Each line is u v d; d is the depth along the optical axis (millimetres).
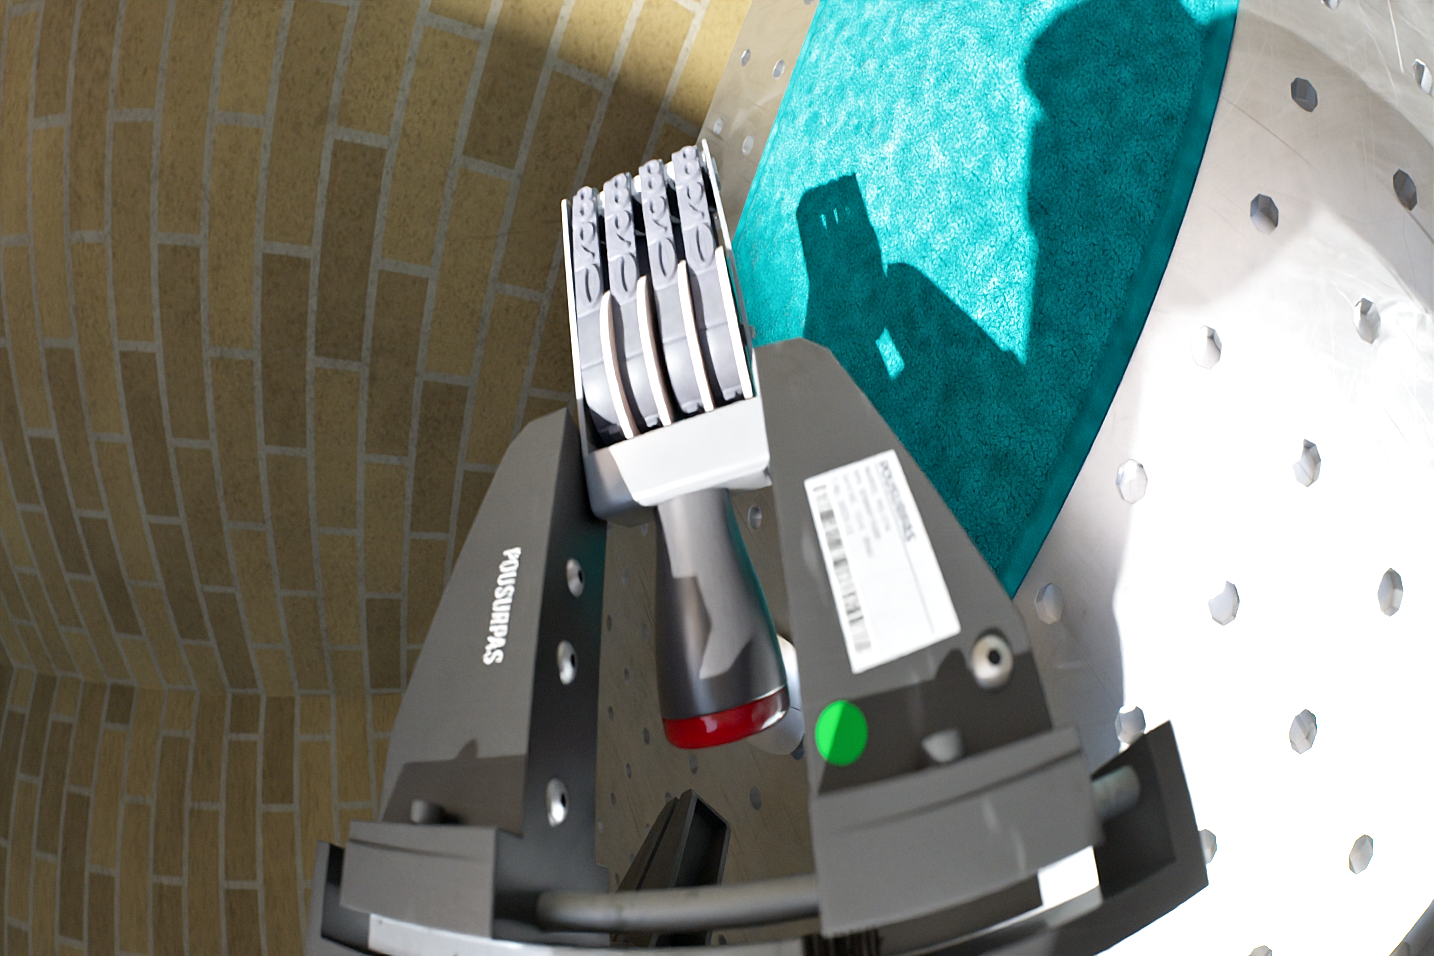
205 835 469
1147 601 140
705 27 501
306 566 613
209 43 236
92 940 211
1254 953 86
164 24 188
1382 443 64
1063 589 167
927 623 67
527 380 659
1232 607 119
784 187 295
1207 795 112
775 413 92
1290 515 96
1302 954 64
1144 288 137
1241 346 110
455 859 59
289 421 499
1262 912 83
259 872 504
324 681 739
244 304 398
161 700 520
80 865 252
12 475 208
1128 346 144
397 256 482
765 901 59
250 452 483
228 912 431
